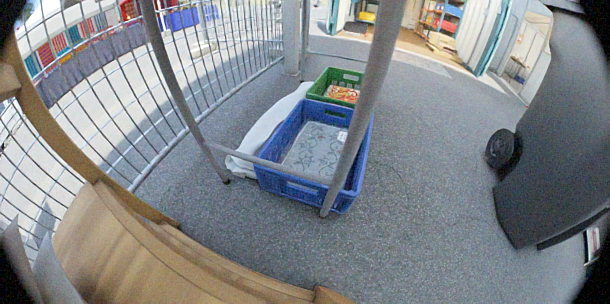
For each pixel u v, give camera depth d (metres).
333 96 0.949
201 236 0.488
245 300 0.139
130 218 0.186
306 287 0.402
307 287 0.402
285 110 0.836
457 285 0.344
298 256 0.469
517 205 0.391
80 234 0.137
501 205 0.492
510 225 0.409
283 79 1.216
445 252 0.442
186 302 0.124
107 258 0.131
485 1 1.215
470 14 1.792
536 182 0.318
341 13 2.361
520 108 1.441
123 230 0.170
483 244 0.429
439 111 1.041
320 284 0.409
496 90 1.699
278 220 0.549
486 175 0.666
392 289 0.382
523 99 1.792
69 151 0.153
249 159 0.416
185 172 0.658
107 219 0.174
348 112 0.709
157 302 0.113
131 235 0.168
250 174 0.633
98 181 0.218
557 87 0.207
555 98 0.230
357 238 0.509
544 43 0.867
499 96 1.540
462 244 0.450
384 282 0.401
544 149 0.301
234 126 0.856
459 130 0.910
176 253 0.167
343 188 0.625
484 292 0.286
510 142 0.551
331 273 0.432
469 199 0.581
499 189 0.542
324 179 0.381
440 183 0.646
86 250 0.124
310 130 0.718
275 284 0.336
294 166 0.594
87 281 0.087
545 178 0.273
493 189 0.589
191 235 0.486
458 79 1.624
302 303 0.304
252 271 0.359
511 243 0.391
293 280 0.416
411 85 1.284
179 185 0.613
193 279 0.147
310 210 0.577
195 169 0.671
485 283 0.312
